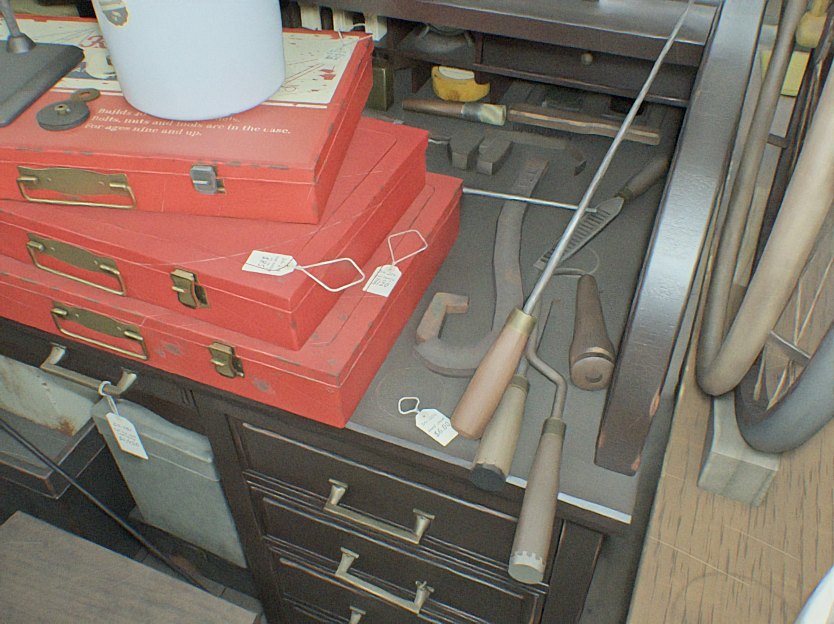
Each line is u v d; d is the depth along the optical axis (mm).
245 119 659
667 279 542
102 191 649
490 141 974
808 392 397
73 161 630
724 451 589
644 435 587
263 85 660
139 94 642
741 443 592
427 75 1121
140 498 1233
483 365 630
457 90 1062
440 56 967
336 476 770
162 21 587
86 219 652
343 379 619
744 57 568
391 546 828
